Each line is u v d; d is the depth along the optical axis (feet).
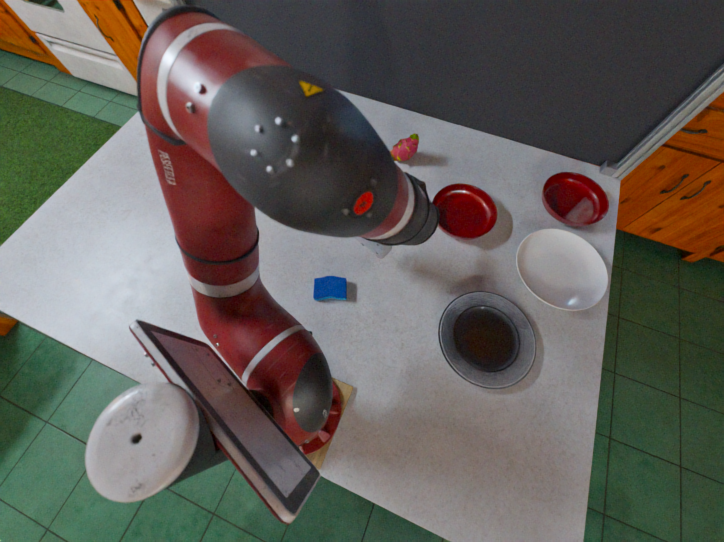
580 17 2.609
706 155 4.067
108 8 5.266
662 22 2.438
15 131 7.045
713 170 4.139
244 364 1.547
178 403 0.769
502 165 3.703
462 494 2.366
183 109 0.698
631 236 5.985
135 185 3.561
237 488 4.298
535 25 2.778
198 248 1.230
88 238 3.273
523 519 2.303
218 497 4.254
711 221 4.800
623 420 4.665
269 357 1.525
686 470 4.400
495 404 2.627
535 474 2.420
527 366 2.688
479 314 2.916
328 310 2.960
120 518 4.151
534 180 3.612
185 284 3.063
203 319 1.622
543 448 2.493
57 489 4.280
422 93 3.797
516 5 2.709
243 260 1.375
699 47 2.476
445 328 2.826
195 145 0.756
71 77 7.846
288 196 0.616
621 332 5.216
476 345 2.798
